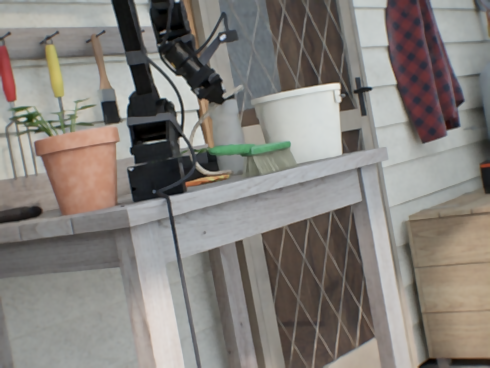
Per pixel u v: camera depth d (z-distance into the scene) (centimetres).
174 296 247.9
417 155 366.9
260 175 191.3
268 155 195.3
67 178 169.8
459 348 339.8
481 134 419.3
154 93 176.7
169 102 177.2
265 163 193.1
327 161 205.5
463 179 398.4
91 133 168.7
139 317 160.2
